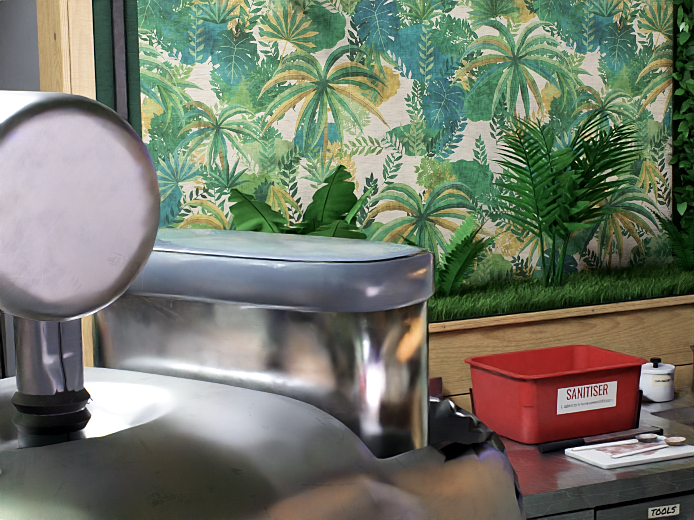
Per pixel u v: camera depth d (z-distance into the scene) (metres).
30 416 0.961
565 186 4.007
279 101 3.941
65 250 0.862
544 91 4.274
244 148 3.913
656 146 4.452
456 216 4.194
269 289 1.026
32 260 0.852
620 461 3.377
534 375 3.532
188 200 3.862
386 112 4.073
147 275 1.086
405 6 4.067
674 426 3.708
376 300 1.009
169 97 3.815
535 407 3.546
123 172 0.878
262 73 3.914
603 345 4.025
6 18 4.148
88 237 0.869
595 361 3.822
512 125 4.241
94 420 1.026
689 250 4.278
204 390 1.014
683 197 4.491
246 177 3.922
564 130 4.314
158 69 3.796
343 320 1.013
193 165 3.859
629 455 3.422
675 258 4.520
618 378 3.632
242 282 1.037
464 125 4.177
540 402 3.548
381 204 4.093
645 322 4.075
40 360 0.955
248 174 3.924
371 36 4.033
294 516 0.905
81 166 0.863
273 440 0.936
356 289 1.006
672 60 4.447
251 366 1.045
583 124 4.011
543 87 4.271
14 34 4.101
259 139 3.928
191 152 3.853
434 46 4.115
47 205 0.854
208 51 3.847
